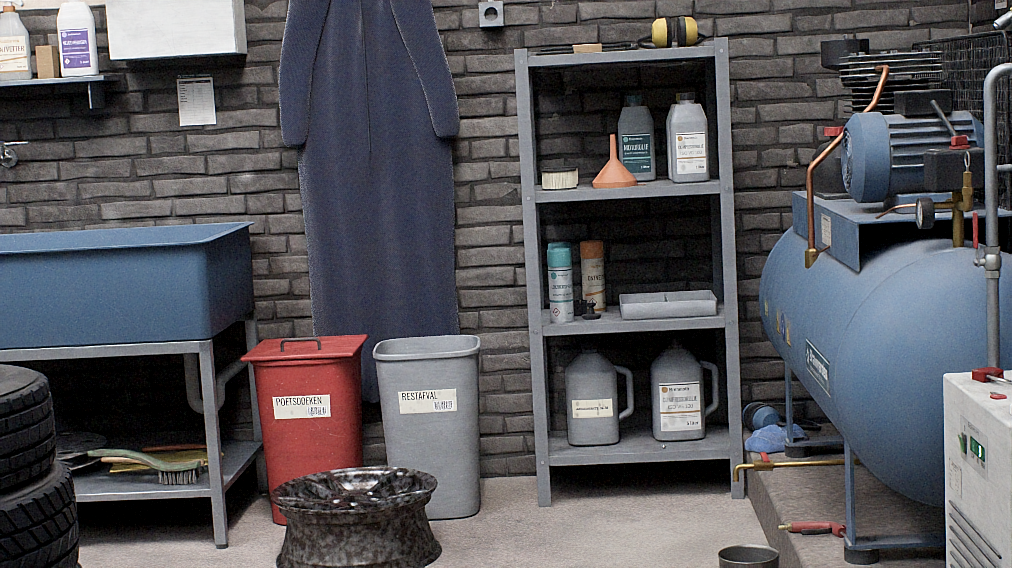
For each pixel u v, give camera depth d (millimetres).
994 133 2576
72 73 4237
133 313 3799
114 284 3792
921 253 2856
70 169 4382
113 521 4191
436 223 4277
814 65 4240
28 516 2277
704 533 3775
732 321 4004
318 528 3581
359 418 4119
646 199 4314
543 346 4360
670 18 4247
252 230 4378
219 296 3918
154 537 4011
